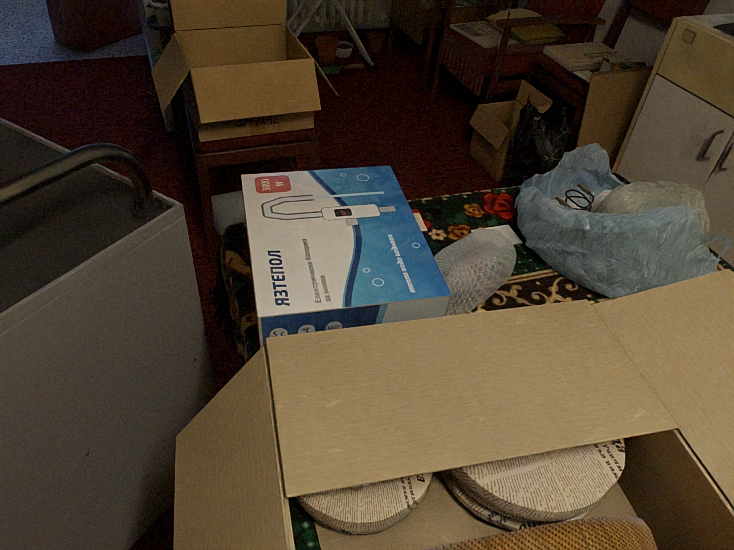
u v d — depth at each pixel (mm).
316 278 681
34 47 3335
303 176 845
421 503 624
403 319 684
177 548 578
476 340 623
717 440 548
